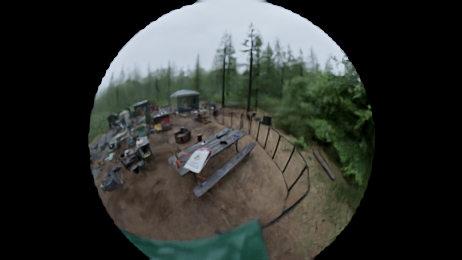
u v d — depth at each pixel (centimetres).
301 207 137.4
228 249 34.0
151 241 23.1
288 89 525.1
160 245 23.9
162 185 183.3
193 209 147.5
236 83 1383.7
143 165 206.0
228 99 1348.7
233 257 28.4
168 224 101.7
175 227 101.3
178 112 910.1
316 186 174.5
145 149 255.2
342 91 140.9
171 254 19.1
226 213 148.1
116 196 81.6
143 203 118.4
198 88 2066.3
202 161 167.6
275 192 189.1
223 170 201.1
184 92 922.0
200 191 149.0
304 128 394.6
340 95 151.1
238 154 255.2
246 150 273.3
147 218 91.6
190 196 174.6
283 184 207.8
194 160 169.6
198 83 2021.6
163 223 99.3
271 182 217.8
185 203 156.3
